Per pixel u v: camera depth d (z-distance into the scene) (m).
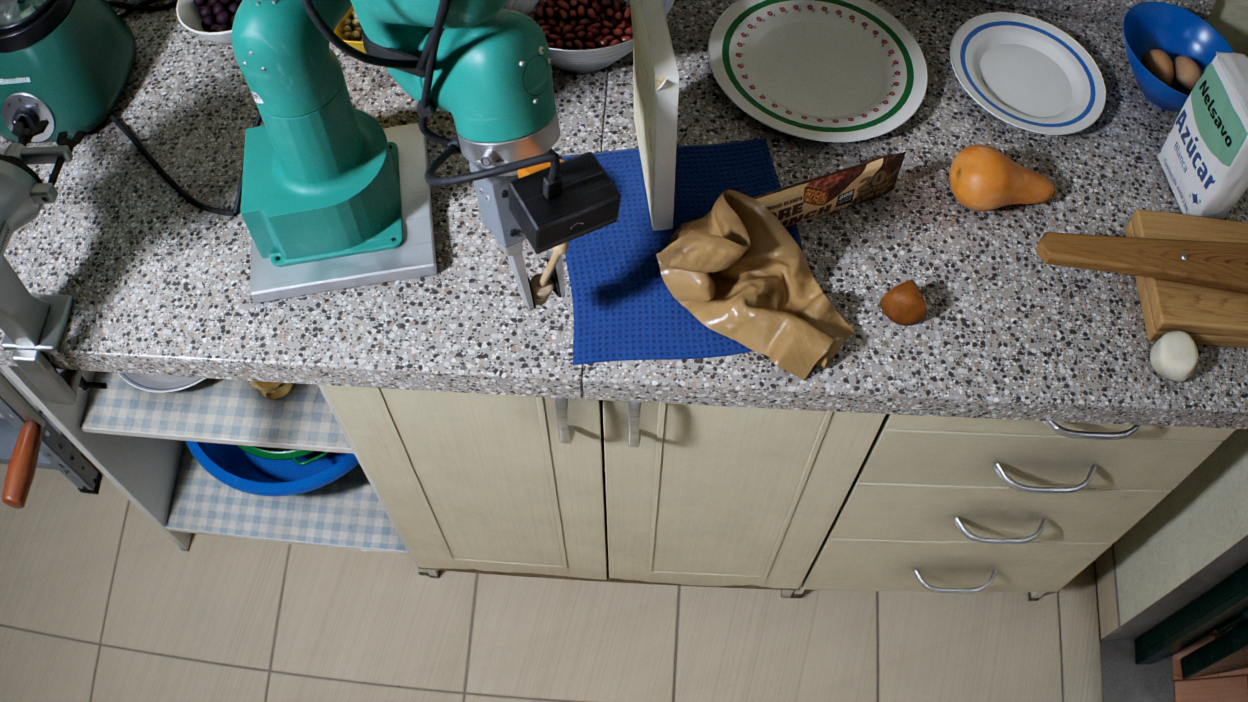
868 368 0.957
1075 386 0.943
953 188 1.019
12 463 0.961
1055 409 0.947
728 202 0.967
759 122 1.095
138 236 1.049
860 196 1.023
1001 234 1.025
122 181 1.086
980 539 1.327
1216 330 0.932
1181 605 1.505
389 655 1.720
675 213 1.040
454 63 0.751
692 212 1.040
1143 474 1.206
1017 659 1.682
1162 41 1.122
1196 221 0.985
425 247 1.008
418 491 1.384
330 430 1.395
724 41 1.128
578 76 1.130
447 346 0.977
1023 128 1.065
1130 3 1.144
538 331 0.983
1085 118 1.076
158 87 1.151
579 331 0.980
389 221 1.016
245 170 0.965
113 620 1.745
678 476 1.284
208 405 1.416
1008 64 1.131
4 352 0.997
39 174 1.098
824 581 1.613
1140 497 1.269
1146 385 0.941
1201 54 1.102
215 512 1.720
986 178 0.984
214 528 1.707
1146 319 0.967
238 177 1.080
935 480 1.250
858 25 1.147
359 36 1.129
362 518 1.713
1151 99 1.098
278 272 0.999
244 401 1.417
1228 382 0.940
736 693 1.679
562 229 0.753
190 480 1.748
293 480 1.742
